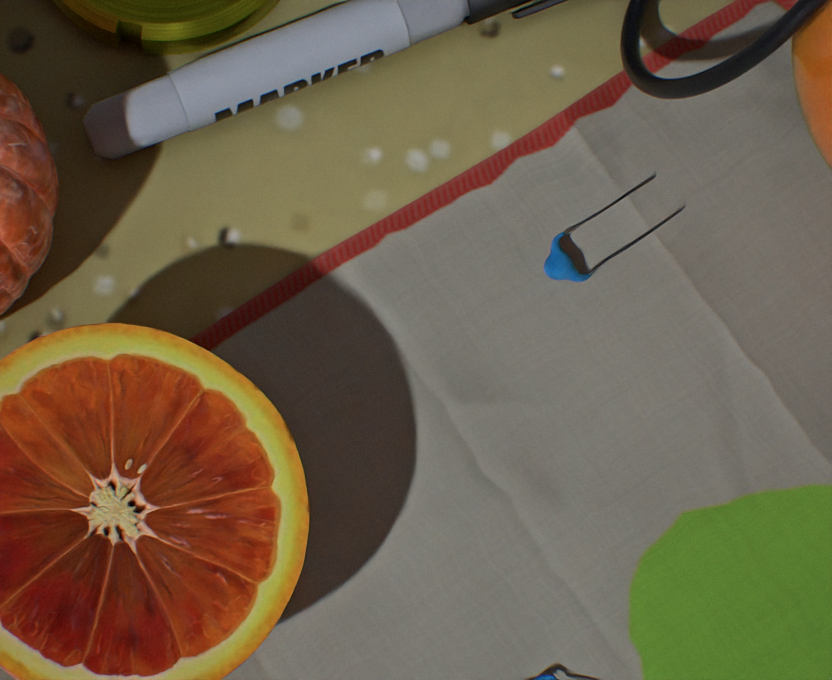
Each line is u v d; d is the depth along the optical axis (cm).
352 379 47.4
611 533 46.6
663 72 50.0
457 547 46.3
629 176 49.1
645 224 48.8
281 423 43.5
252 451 43.3
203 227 48.5
